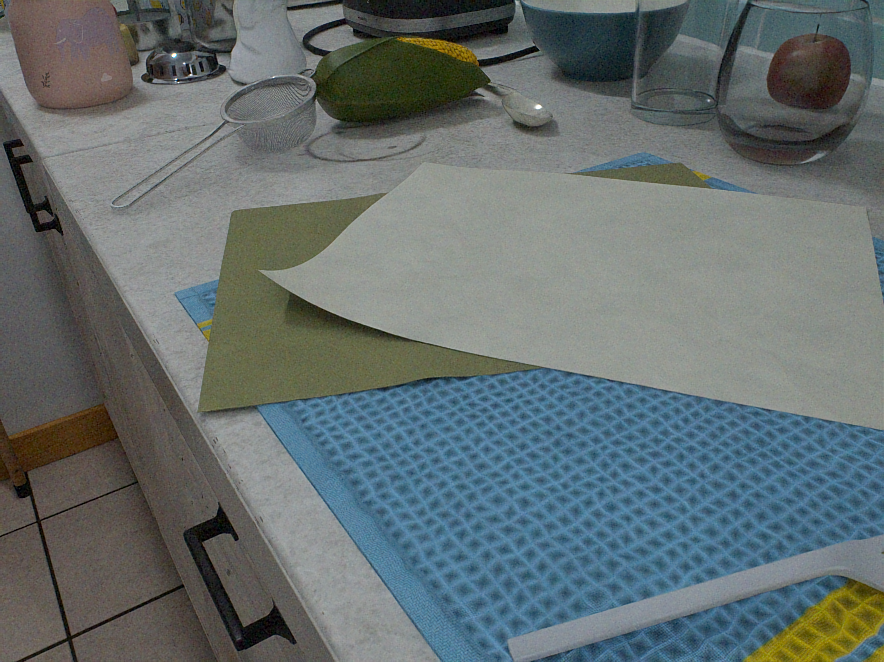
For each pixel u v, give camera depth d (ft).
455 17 2.712
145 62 2.747
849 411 0.978
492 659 0.706
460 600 0.762
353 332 1.178
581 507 0.860
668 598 0.722
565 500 0.870
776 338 1.118
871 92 2.126
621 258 1.339
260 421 1.021
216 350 1.151
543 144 1.876
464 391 1.047
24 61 2.228
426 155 1.843
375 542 0.829
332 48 2.819
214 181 1.754
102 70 2.262
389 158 1.835
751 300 1.209
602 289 1.252
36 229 3.245
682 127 1.942
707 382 1.039
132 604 4.429
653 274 1.288
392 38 1.977
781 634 0.717
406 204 1.573
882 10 2.113
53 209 3.440
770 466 0.903
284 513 0.880
